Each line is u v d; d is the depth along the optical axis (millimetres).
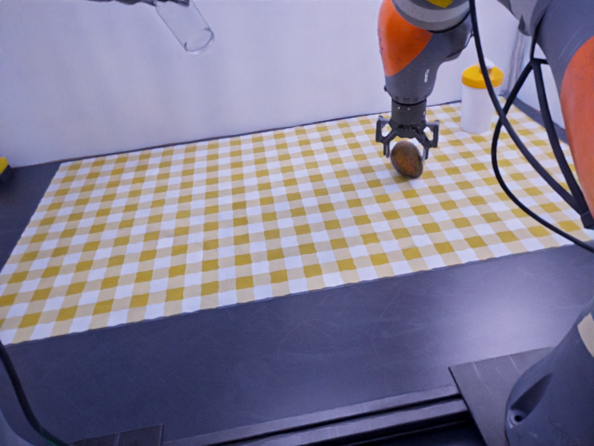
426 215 954
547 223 545
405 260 849
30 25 1101
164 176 1182
